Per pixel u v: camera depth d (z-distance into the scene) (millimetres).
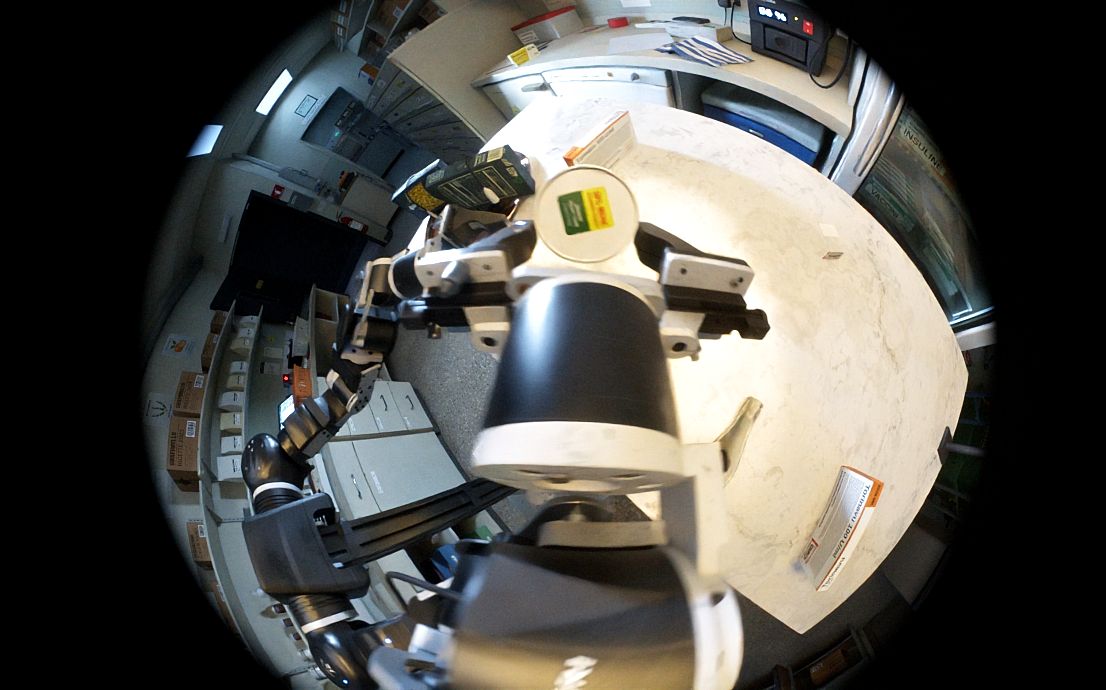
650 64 289
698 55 198
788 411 242
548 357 53
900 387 133
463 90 699
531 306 68
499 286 97
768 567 206
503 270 95
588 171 123
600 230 139
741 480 259
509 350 63
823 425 212
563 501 66
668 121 338
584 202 132
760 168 262
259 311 1050
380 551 224
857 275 187
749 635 555
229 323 643
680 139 328
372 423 1130
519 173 361
